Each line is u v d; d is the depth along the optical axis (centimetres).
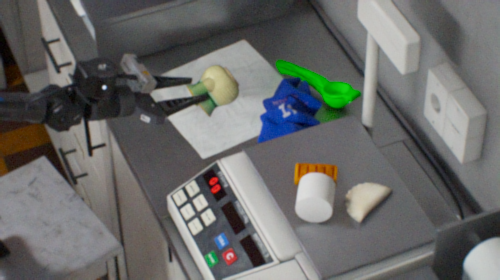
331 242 227.8
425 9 244.9
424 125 261.4
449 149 253.4
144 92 234.9
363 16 232.8
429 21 244.8
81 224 251.1
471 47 231.5
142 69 236.8
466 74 236.7
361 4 232.0
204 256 235.8
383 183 237.9
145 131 267.1
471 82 235.7
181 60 283.0
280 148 244.6
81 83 229.9
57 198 256.1
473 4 225.8
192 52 284.9
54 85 232.9
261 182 239.2
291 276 224.9
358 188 235.9
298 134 247.3
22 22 384.0
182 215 243.0
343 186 237.4
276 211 235.9
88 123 286.9
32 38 389.6
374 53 237.0
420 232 229.2
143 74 235.3
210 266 233.6
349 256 225.4
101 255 245.4
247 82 277.5
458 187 254.5
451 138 241.0
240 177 242.0
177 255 244.0
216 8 283.6
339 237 228.6
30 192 257.3
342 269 223.3
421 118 261.8
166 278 272.3
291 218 231.9
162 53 284.7
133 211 290.1
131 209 291.7
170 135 266.2
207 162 260.6
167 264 266.6
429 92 244.3
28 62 395.2
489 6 220.4
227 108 271.8
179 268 256.1
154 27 279.9
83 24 292.3
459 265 230.2
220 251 234.7
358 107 271.8
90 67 230.5
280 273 225.4
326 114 270.3
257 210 236.1
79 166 341.7
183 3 278.8
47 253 245.8
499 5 217.0
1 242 247.2
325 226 230.5
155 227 271.2
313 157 242.8
